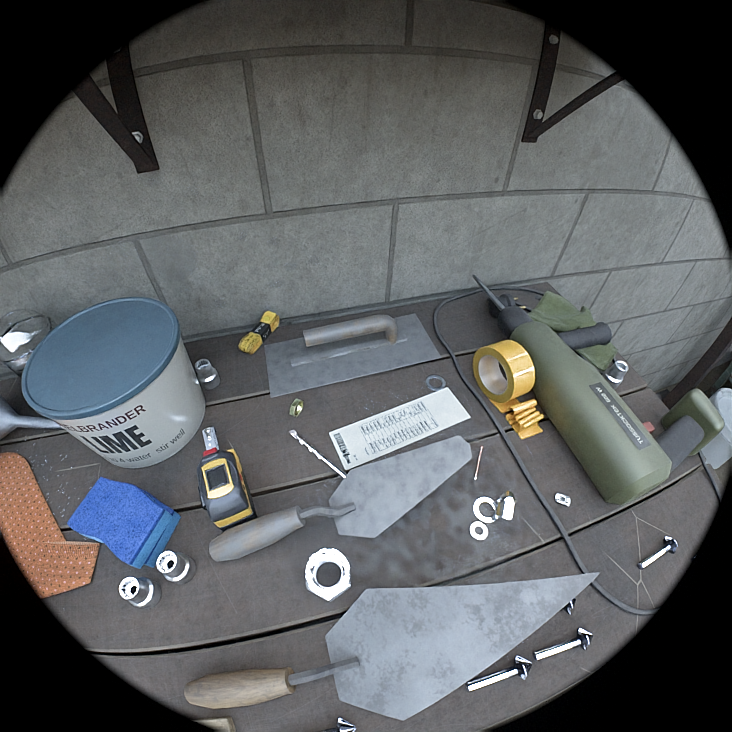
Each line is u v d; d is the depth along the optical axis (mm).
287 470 436
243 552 345
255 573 355
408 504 365
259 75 373
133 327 401
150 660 288
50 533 364
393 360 550
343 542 378
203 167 434
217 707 248
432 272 671
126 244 477
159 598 330
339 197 516
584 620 313
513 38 393
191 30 315
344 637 305
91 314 419
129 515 340
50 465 429
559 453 451
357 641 299
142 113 362
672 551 339
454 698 275
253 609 330
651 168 601
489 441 465
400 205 551
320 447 458
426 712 267
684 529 365
